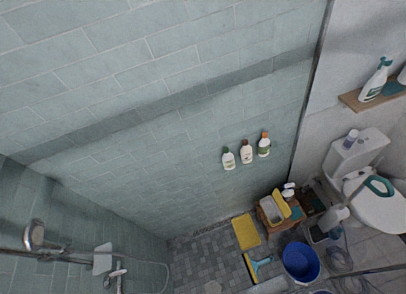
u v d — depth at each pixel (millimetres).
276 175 1753
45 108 698
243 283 1802
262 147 1165
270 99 1015
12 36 533
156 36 636
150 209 1500
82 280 923
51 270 799
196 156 1185
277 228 1598
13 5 491
